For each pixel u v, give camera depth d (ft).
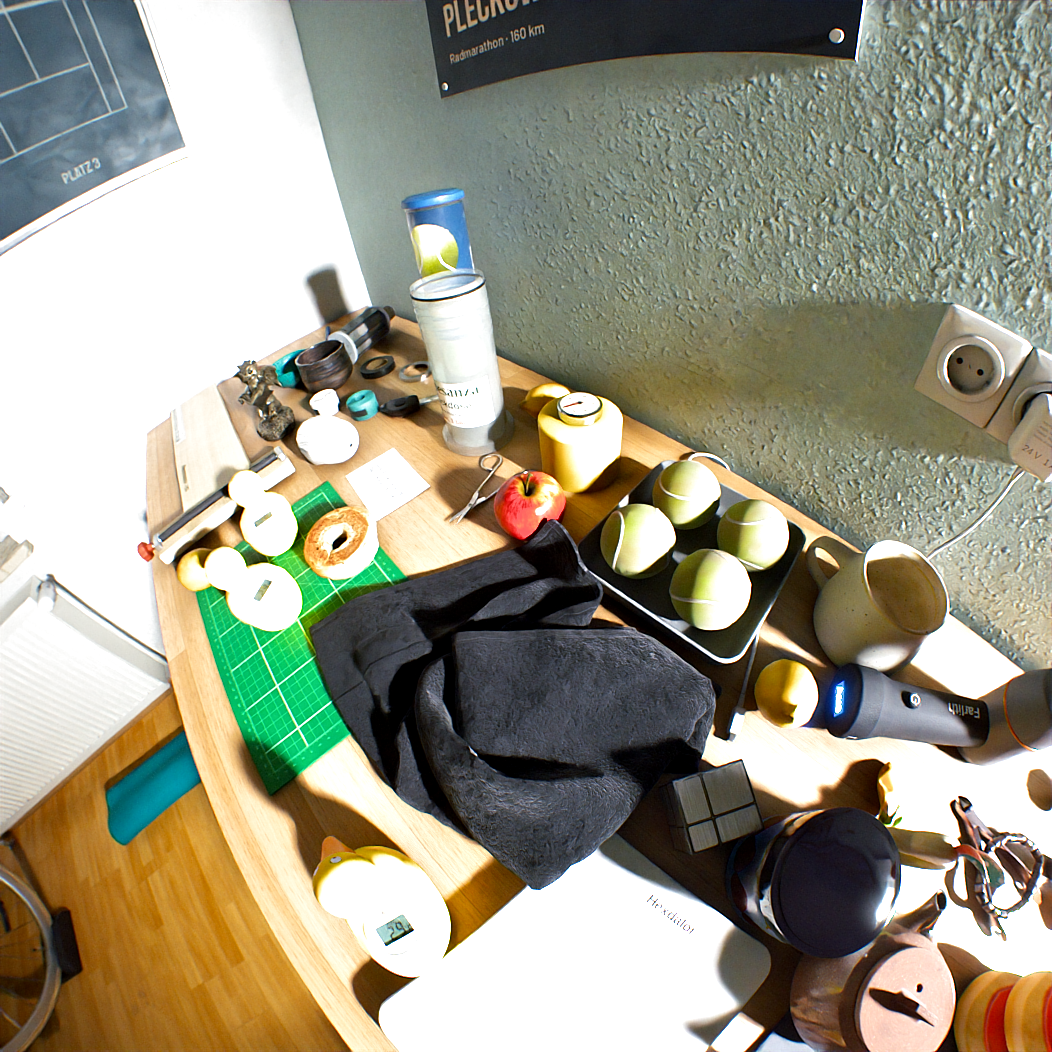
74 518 2.100
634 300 1.399
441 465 1.641
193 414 2.135
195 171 1.626
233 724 1.003
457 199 1.348
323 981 0.562
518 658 0.990
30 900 1.659
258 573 1.180
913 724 0.698
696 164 0.897
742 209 0.902
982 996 0.292
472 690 0.929
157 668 3.423
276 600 1.110
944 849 0.427
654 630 1.120
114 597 2.600
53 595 2.115
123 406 2.100
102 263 1.527
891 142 0.510
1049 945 0.316
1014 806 0.568
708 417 1.483
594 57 0.803
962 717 0.656
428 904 0.627
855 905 0.419
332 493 1.591
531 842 0.693
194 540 1.461
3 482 1.556
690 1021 0.453
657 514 1.097
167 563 1.401
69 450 1.896
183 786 2.943
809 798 0.766
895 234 0.644
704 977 0.514
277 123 1.772
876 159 0.561
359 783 0.903
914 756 0.756
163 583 1.377
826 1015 0.354
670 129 0.865
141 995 1.575
